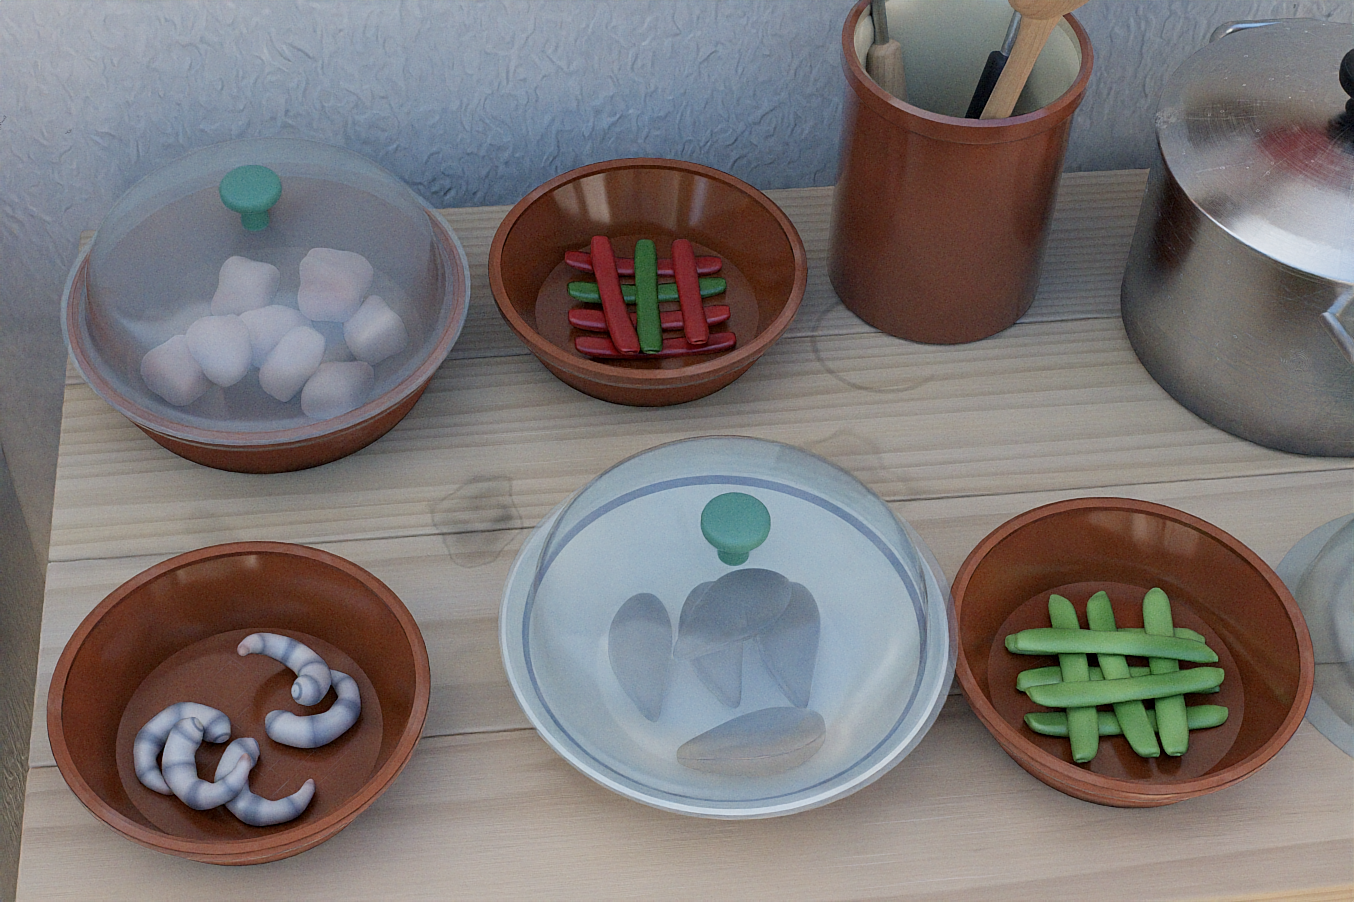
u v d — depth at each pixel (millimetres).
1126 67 1251
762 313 1140
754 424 1104
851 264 1134
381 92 1203
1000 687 989
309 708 972
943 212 1072
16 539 1399
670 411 1108
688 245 1165
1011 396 1121
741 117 1247
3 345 1315
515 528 1056
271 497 1063
